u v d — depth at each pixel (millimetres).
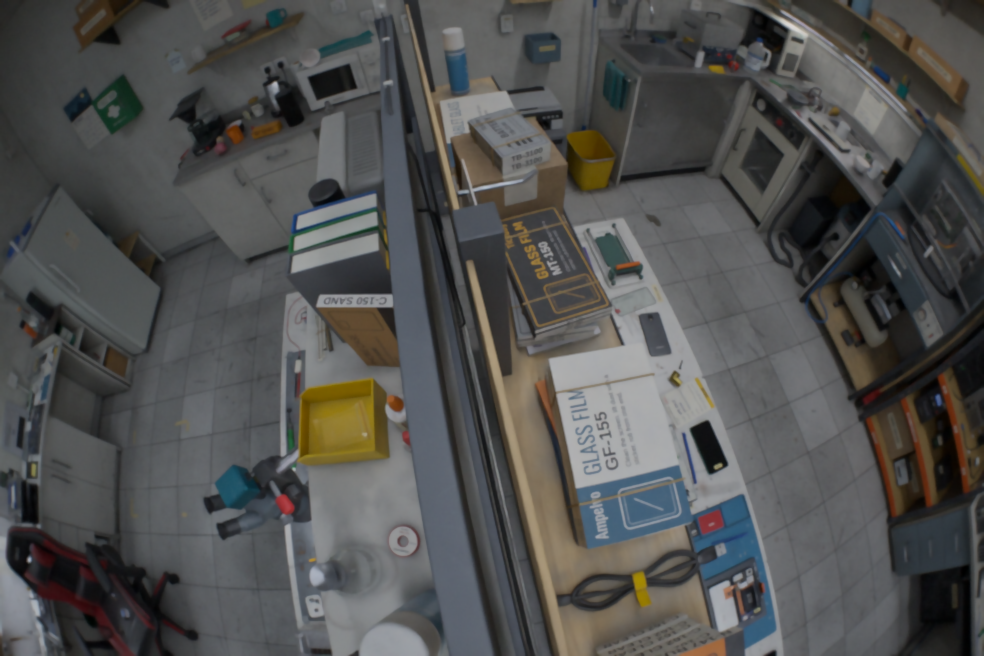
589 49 2075
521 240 463
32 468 1037
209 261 2582
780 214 1970
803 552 1317
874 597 1033
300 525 934
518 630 353
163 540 1586
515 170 448
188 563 1529
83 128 1389
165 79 1493
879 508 1293
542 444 402
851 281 1663
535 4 1766
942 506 785
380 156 608
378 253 437
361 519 467
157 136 1787
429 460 211
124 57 1198
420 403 228
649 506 278
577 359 345
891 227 1150
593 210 2425
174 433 1912
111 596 1032
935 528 781
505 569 389
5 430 969
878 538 1209
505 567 391
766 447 1607
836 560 1240
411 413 226
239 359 2121
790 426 1635
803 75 1756
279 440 1859
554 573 337
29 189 1269
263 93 1868
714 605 726
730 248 2200
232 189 1899
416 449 215
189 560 1538
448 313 554
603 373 336
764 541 1392
